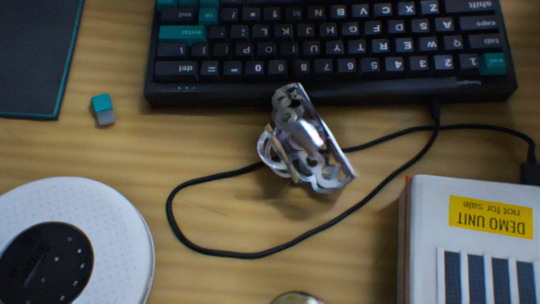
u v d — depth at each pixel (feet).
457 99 1.365
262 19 1.471
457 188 1.137
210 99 1.371
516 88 1.325
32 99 1.445
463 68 1.320
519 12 1.482
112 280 1.173
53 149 1.398
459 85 1.328
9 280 1.185
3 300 1.170
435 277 1.071
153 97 1.369
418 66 1.329
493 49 1.348
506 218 1.107
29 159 1.391
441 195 1.133
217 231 1.294
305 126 1.209
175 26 1.426
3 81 1.469
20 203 1.251
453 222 1.108
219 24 1.469
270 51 1.375
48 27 1.529
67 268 1.187
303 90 1.281
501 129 1.330
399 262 1.184
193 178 1.349
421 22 1.391
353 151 1.356
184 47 1.393
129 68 1.481
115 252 1.195
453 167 1.327
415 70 1.326
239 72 1.349
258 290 1.237
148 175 1.358
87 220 1.226
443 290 1.056
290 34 1.397
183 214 1.315
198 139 1.390
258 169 1.350
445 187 1.139
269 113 1.409
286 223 1.293
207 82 1.383
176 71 1.359
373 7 1.434
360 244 1.265
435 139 1.357
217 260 1.267
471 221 1.107
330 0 1.442
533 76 1.409
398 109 1.394
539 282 1.056
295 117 1.215
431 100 1.348
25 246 1.211
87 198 1.247
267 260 1.261
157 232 1.301
